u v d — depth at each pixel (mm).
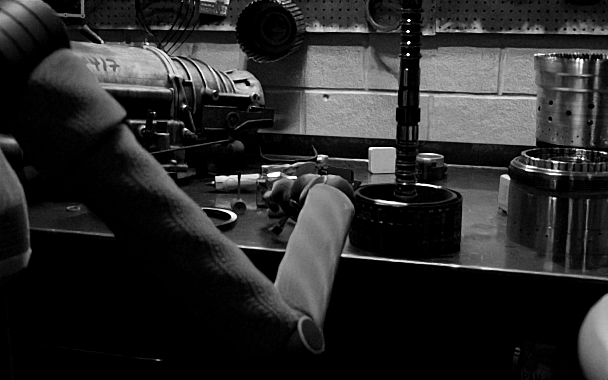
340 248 1471
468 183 2450
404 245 1805
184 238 1153
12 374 1276
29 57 1071
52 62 1091
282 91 2854
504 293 1656
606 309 1008
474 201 2225
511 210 1851
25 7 1092
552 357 1673
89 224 1972
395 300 1720
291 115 2857
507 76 2642
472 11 2613
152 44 2960
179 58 2570
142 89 2293
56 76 1086
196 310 1199
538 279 1634
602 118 2015
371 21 2655
